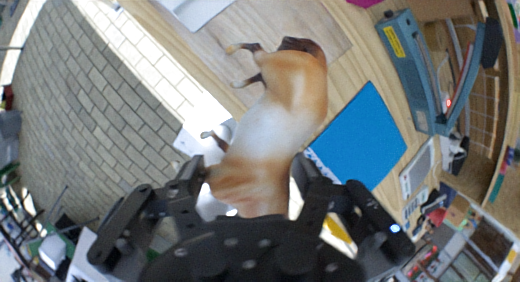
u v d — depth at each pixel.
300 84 0.104
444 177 0.457
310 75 0.106
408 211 0.486
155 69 0.895
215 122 1.035
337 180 0.350
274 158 0.114
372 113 0.315
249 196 0.116
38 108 0.749
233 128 1.061
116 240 0.051
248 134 0.116
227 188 0.121
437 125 0.282
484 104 0.262
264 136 0.112
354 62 0.294
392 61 0.302
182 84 0.949
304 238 0.051
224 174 0.126
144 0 0.208
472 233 1.209
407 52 0.237
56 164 0.935
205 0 0.223
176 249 0.054
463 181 0.356
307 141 0.333
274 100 0.114
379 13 0.262
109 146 0.987
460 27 0.210
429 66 0.230
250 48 0.154
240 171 0.120
